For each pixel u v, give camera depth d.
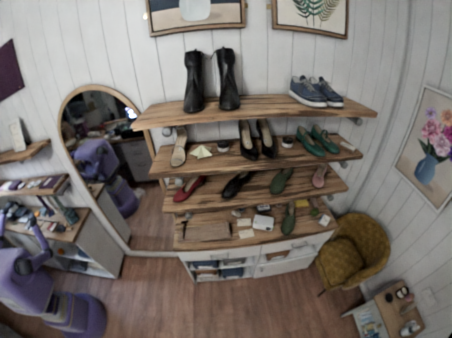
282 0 0.590
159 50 0.738
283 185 0.995
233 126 1.006
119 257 1.674
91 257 1.225
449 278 0.383
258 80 0.857
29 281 0.633
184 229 1.188
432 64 0.503
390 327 0.535
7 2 0.335
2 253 0.602
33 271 0.674
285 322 1.174
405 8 0.495
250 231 1.156
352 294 1.224
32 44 0.564
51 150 0.991
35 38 0.550
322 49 0.748
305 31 0.677
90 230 1.300
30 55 0.597
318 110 0.661
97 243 1.358
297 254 1.364
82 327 0.917
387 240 0.976
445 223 0.515
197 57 0.679
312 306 1.244
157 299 1.435
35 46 0.577
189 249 1.075
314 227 1.113
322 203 1.282
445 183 0.531
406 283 0.727
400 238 0.891
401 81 0.797
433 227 0.606
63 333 0.849
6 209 0.951
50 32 0.561
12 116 0.781
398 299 0.659
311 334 1.026
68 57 0.673
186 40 0.722
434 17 0.347
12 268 0.544
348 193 1.441
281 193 0.996
